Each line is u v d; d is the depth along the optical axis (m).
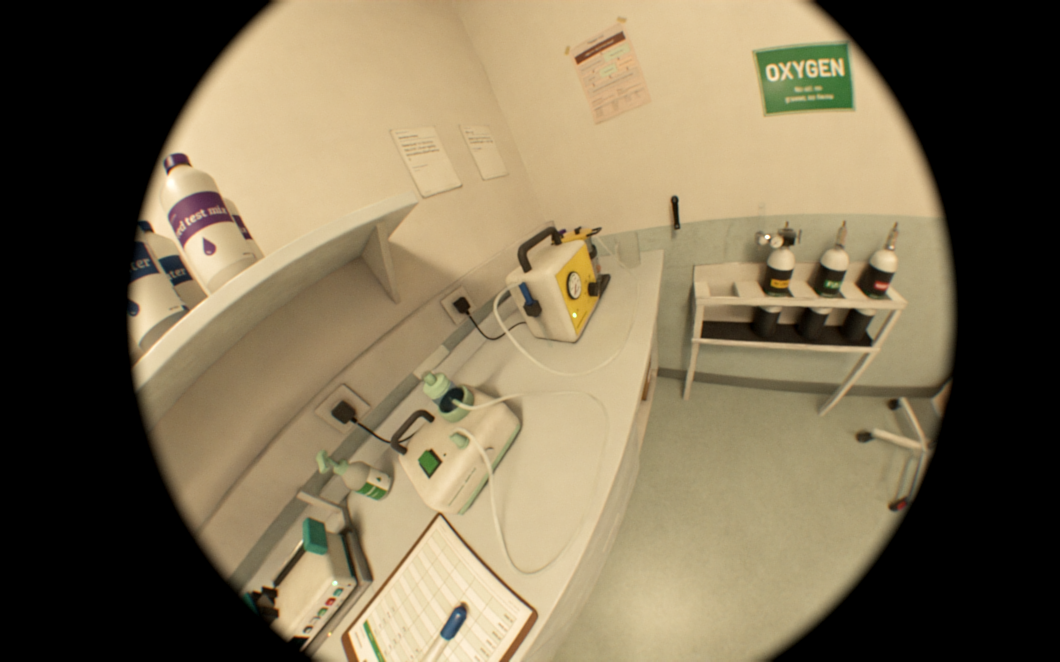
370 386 0.369
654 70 0.385
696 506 0.602
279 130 0.187
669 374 1.161
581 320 0.489
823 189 0.309
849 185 0.245
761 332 0.608
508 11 0.378
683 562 0.451
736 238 0.573
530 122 0.675
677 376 1.134
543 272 0.396
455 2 0.372
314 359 0.308
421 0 0.287
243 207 0.174
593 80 0.481
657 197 0.647
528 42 0.453
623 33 0.338
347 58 0.232
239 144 0.133
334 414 0.284
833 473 0.357
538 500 0.243
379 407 0.416
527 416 0.375
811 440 0.512
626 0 0.258
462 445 0.261
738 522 0.468
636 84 0.437
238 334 0.166
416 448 0.284
